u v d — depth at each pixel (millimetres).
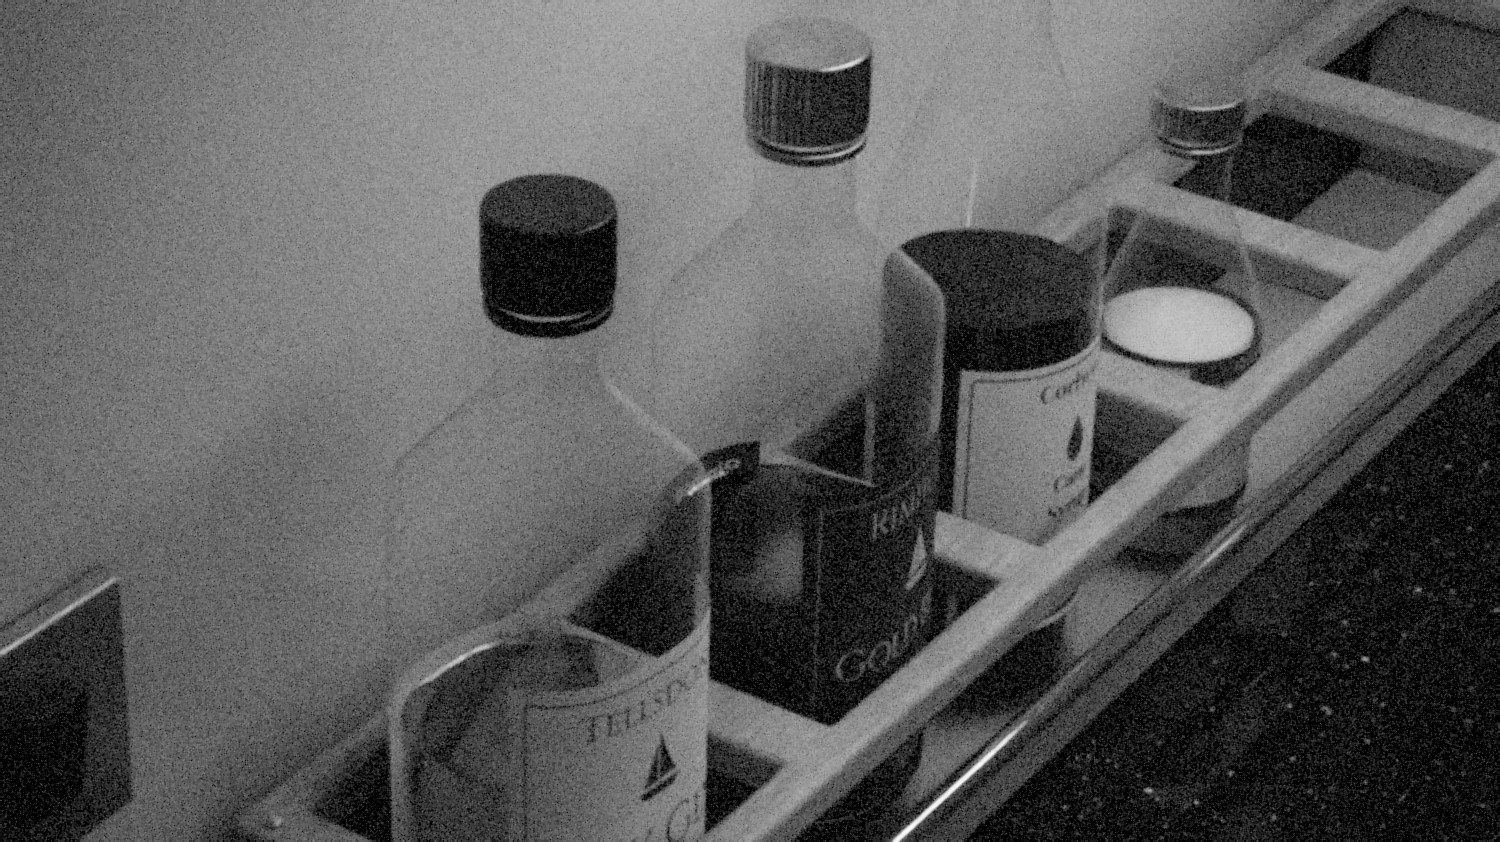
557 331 1033
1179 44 1512
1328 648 1362
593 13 1164
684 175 1236
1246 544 1414
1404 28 1624
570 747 1068
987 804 1278
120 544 1052
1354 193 1645
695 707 1099
